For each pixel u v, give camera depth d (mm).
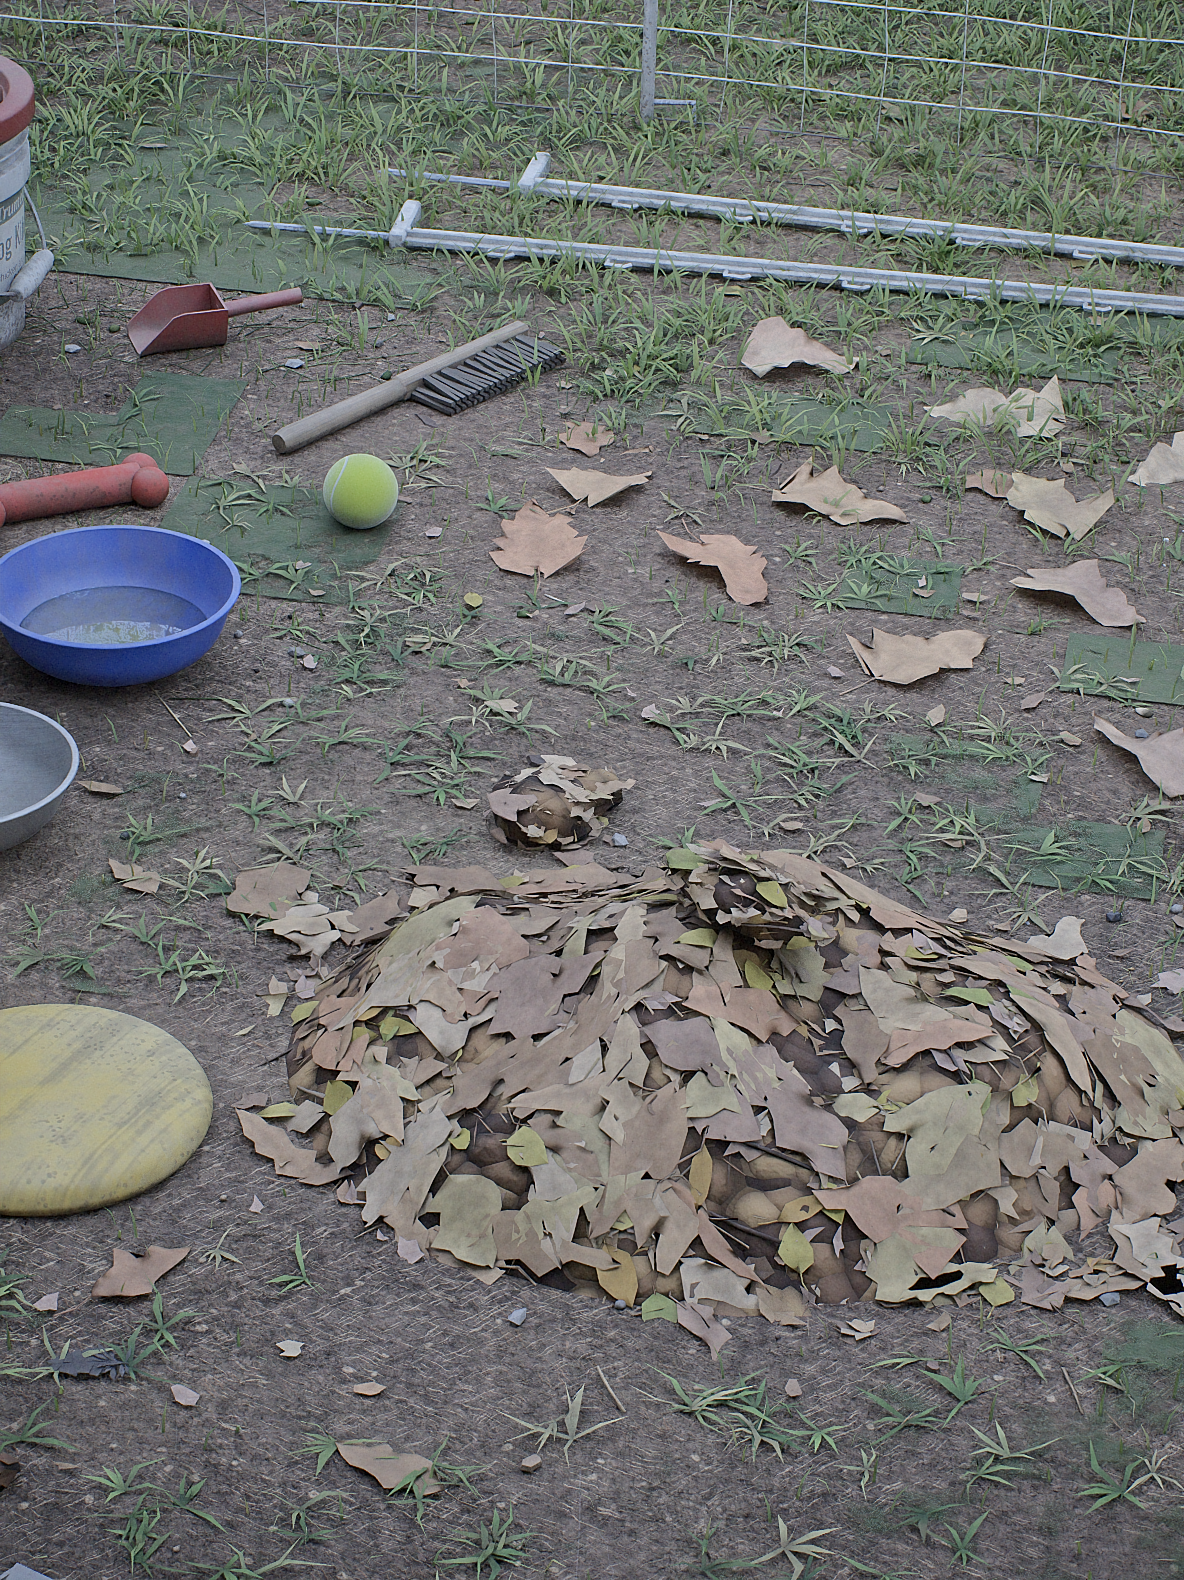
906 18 4463
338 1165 2577
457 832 2954
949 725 3106
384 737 3072
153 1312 2454
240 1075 2676
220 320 3656
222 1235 2523
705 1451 2356
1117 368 3701
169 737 3062
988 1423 2386
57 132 4125
